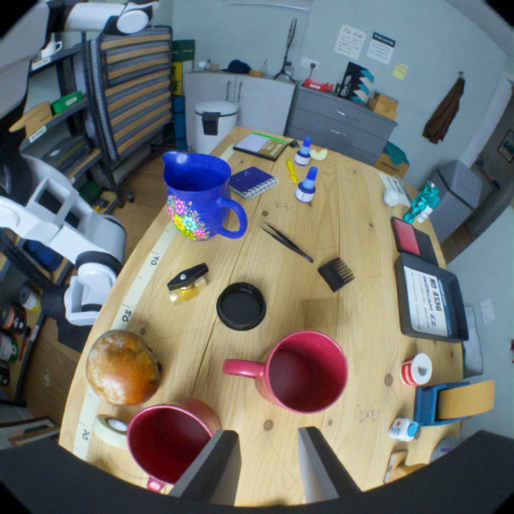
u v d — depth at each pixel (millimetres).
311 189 420
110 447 149
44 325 757
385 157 1514
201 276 271
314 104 1246
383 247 412
